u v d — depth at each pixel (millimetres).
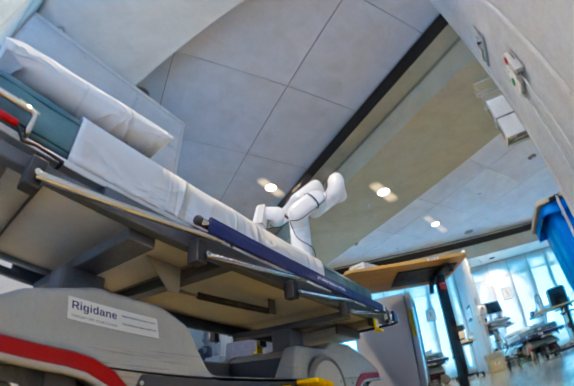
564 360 2743
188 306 1312
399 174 4427
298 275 1002
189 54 3216
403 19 3044
